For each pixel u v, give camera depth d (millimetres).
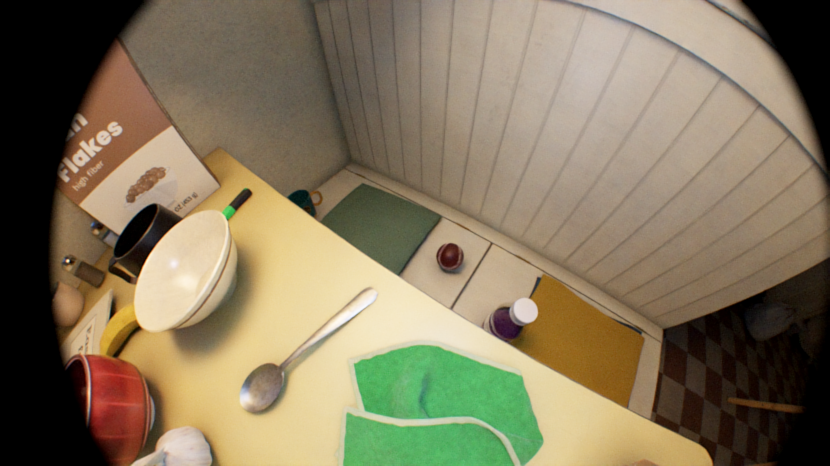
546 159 404
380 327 195
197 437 102
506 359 186
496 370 174
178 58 189
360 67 446
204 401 132
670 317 461
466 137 472
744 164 164
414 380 155
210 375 147
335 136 695
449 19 277
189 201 249
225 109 341
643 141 263
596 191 385
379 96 498
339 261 229
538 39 243
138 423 76
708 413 651
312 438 137
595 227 446
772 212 158
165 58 168
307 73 466
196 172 239
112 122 94
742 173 173
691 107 180
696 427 625
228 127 371
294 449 130
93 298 145
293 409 148
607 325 509
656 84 193
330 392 160
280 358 169
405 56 375
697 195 251
